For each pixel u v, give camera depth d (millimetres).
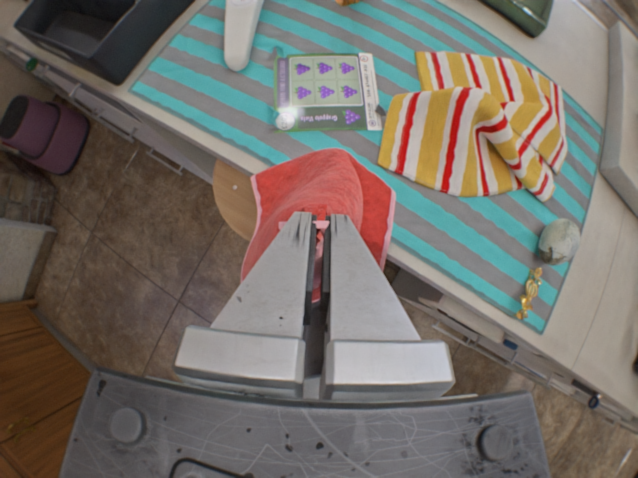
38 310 1196
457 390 1242
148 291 1234
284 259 82
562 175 264
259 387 53
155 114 256
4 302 980
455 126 227
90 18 260
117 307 1222
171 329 1225
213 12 266
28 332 964
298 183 221
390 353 58
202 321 1233
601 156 270
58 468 546
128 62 244
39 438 586
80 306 1213
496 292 252
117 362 1201
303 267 80
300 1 269
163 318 1227
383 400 57
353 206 152
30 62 329
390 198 247
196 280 1246
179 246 1254
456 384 1244
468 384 1245
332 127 257
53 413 734
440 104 231
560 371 416
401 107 251
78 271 1226
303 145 256
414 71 266
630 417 520
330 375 54
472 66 264
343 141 257
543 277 255
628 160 235
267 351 57
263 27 265
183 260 1250
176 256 1250
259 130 255
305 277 77
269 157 254
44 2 220
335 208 121
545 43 280
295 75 260
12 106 858
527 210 259
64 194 1251
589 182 265
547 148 248
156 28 246
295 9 268
